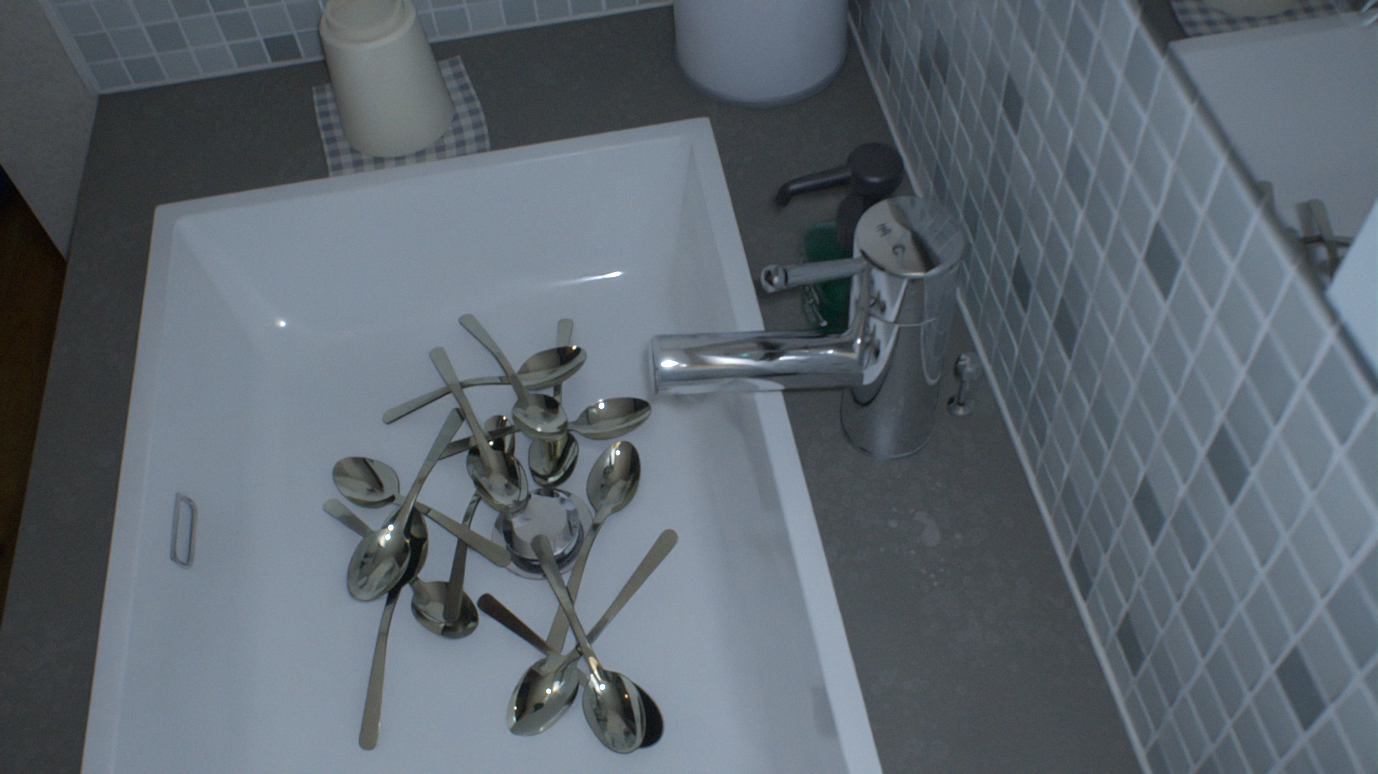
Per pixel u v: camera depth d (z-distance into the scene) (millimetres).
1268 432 409
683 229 812
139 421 693
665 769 650
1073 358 574
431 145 844
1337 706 396
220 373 774
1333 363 365
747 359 608
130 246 808
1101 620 592
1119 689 583
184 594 666
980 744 576
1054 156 556
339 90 810
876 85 850
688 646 691
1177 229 448
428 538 745
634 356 816
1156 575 518
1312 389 378
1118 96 479
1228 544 450
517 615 711
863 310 589
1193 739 509
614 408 788
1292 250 376
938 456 672
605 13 918
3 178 2076
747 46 810
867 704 591
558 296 848
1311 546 394
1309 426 383
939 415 688
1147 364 493
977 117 654
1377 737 374
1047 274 587
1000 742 576
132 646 615
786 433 661
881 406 635
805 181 626
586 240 838
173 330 743
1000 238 646
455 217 815
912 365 606
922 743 578
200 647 663
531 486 763
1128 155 478
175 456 701
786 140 827
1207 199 425
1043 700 587
